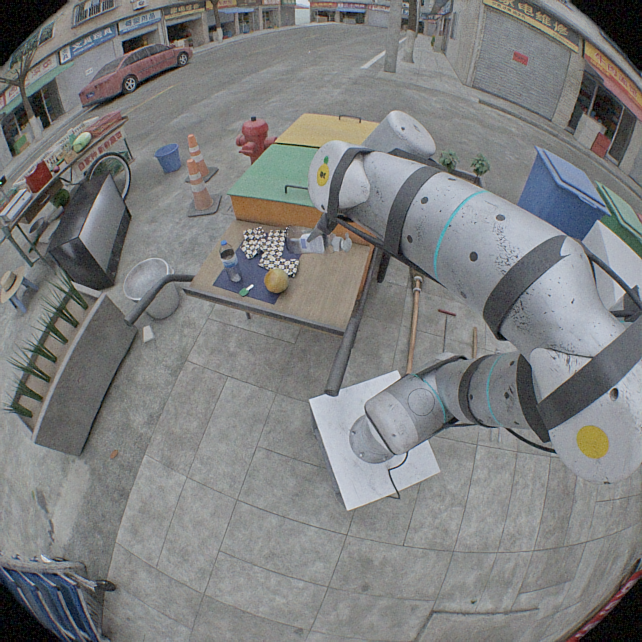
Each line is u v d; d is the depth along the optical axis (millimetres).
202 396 1467
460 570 994
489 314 204
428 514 1168
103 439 1304
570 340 146
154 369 1534
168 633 745
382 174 279
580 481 1137
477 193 212
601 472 116
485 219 195
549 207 1353
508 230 181
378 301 1770
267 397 1475
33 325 1669
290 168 1129
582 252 152
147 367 1538
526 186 1650
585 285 143
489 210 196
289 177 1092
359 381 1521
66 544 916
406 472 777
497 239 186
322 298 963
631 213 1162
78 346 1160
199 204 2154
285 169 1125
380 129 392
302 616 905
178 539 1080
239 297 964
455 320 1707
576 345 142
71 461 1208
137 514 1119
